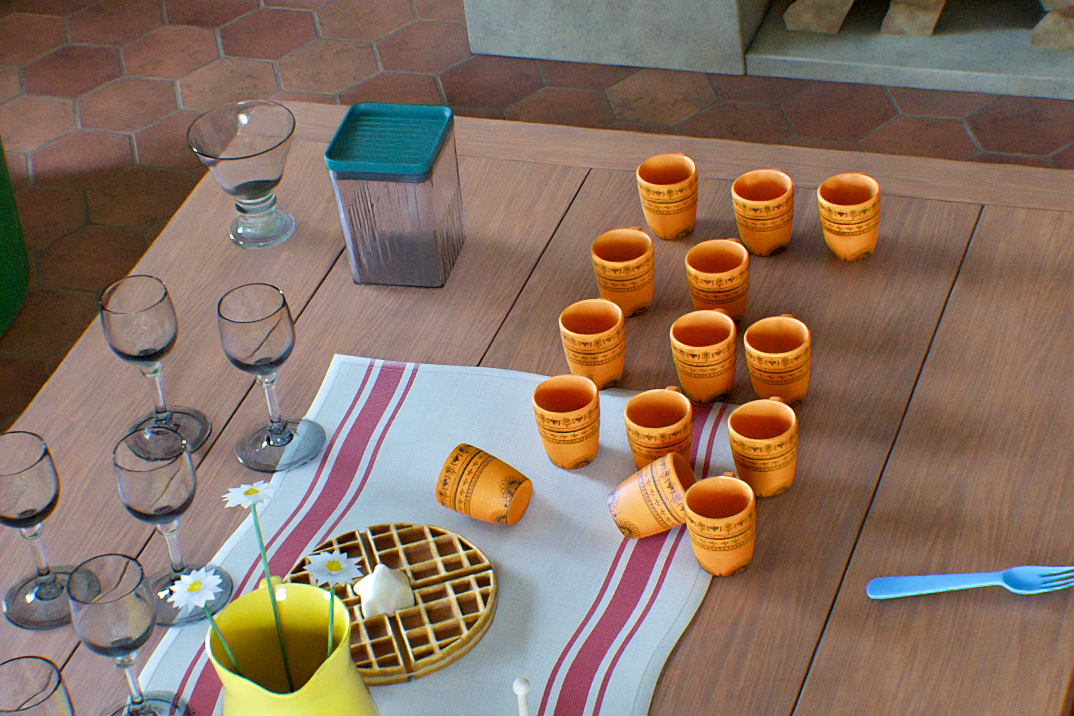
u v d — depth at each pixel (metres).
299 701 1.916
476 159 2.705
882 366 2.368
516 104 4.239
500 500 2.224
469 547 2.216
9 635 2.215
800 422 2.319
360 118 2.531
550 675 2.105
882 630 2.106
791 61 4.188
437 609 2.162
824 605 2.136
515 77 4.303
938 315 2.417
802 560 2.180
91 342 2.528
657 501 2.181
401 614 2.158
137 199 4.142
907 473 2.250
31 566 2.281
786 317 2.330
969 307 2.421
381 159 2.470
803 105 4.144
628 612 2.152
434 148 2.463
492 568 2.196
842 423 2.312
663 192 2.514
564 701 2.081
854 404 2.330
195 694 2.133
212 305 2.554
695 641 2.119
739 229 2.511
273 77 4.386
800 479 2.260
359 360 2.457
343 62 4.399
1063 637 2.078
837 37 4.219
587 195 2.631
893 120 4.082
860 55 4.170
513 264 2.553
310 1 4.570
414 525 2.241
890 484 2.242
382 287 2.547
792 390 2.317
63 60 4.502
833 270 2.489
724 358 2.320
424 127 2.506
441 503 2.251
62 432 2.423
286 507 2.303
